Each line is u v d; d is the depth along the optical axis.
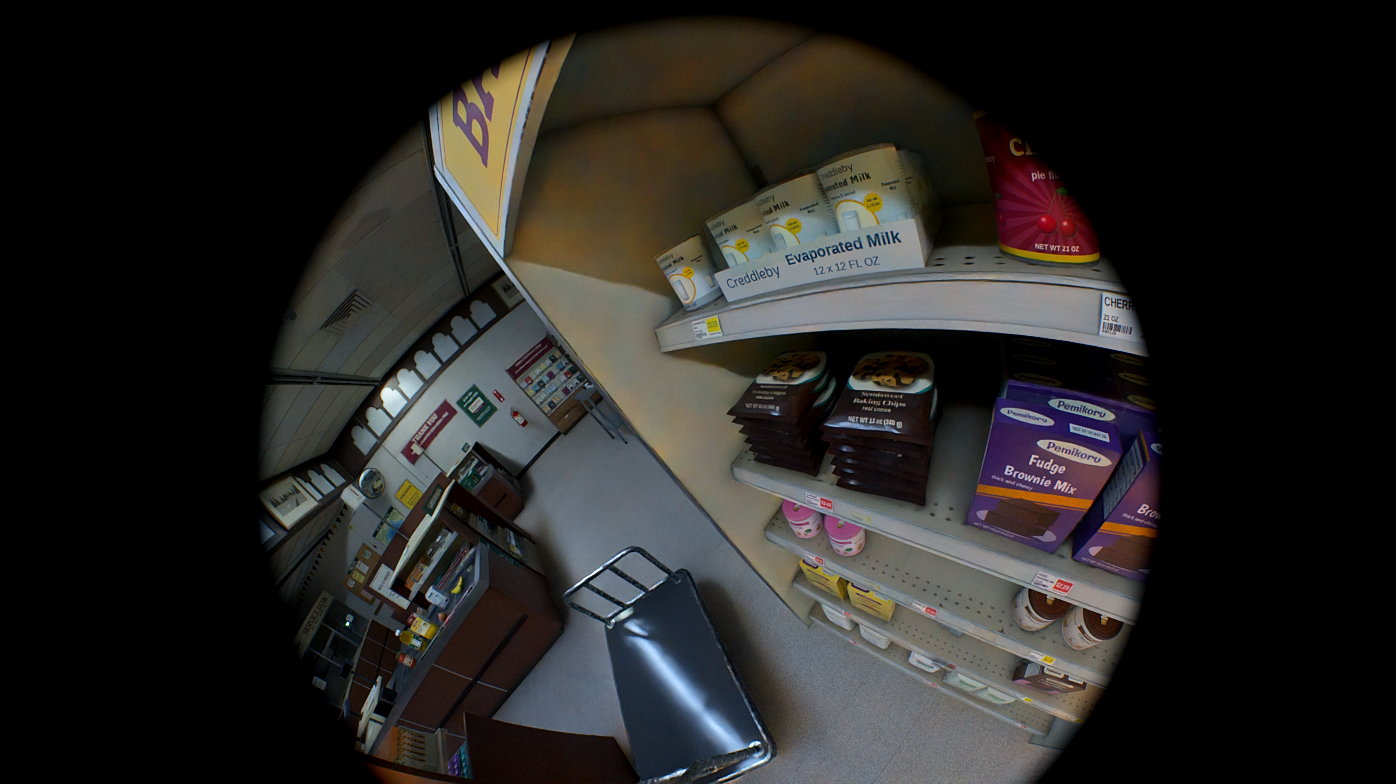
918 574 0.499
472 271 3.353
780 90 0.279
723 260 0.508
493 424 5.102
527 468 5.784
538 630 1.851
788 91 0.275
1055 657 0.229
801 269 0.238
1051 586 0.198
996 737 0.509
